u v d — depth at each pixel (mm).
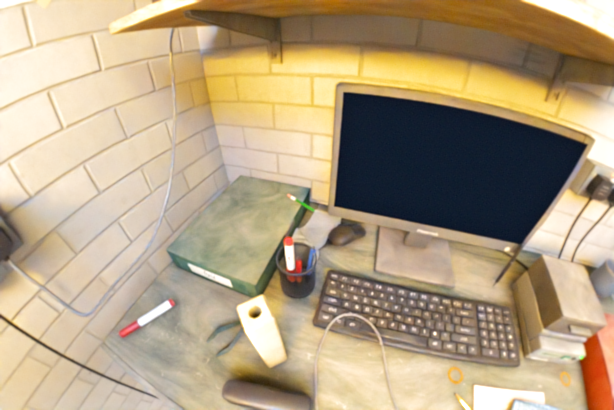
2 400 168
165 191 554
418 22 344
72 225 338
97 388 391
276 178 726
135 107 414
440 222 443
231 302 459
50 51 222
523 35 234
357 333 392
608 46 99
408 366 348
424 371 337
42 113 245
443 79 391
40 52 207
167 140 522
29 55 193
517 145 297
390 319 405
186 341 388
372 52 412
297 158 649
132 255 487
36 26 183
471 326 373
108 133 373
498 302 423
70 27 235
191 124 584
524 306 375
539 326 309
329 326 401
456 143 337
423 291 445
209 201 739
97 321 404
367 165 422
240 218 566
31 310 262
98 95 331
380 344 381
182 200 620
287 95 538
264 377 344
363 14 353
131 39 350
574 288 292
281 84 525
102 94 338
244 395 278
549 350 276
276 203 612
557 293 293
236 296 470
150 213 521
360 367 354
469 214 407
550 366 289
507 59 315
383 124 363
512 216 372
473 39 323
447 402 290
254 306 255
